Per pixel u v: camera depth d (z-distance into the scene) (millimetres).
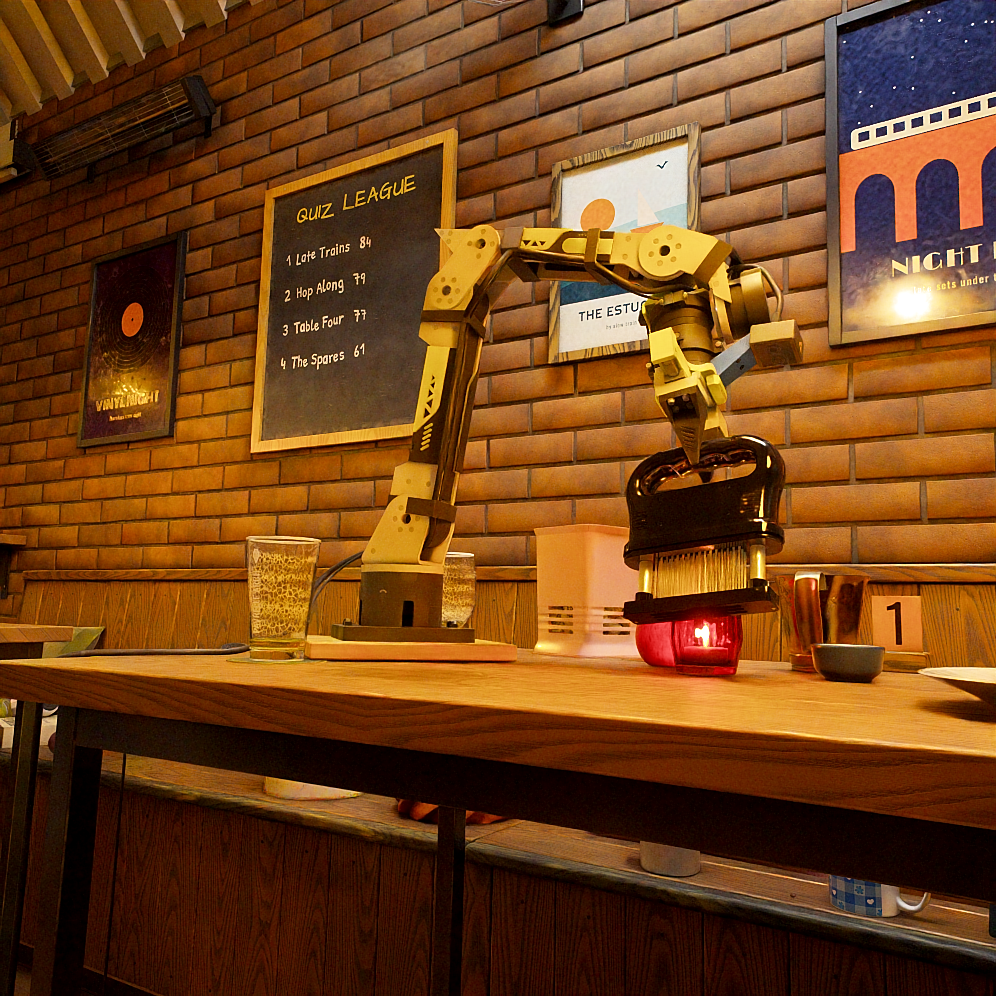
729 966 1144
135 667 734
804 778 413
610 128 1943
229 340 2556
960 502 1484
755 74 1774
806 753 414
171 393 2642
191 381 2628
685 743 445
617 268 981
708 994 1154
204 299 2640
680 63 1868
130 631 2535
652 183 1859
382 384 2203
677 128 1831
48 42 3097
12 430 3130
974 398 1492
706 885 1176
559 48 2049
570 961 1262
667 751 449
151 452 2699
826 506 1599
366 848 1482
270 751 651
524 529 1939
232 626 2314
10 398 3162
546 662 949
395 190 2257
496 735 504
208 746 686
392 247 2239
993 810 372
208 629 2361
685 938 1178
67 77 3149
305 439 2313
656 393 825
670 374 819
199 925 1672
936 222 1548
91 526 2811
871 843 431
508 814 539
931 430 1521
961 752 381
